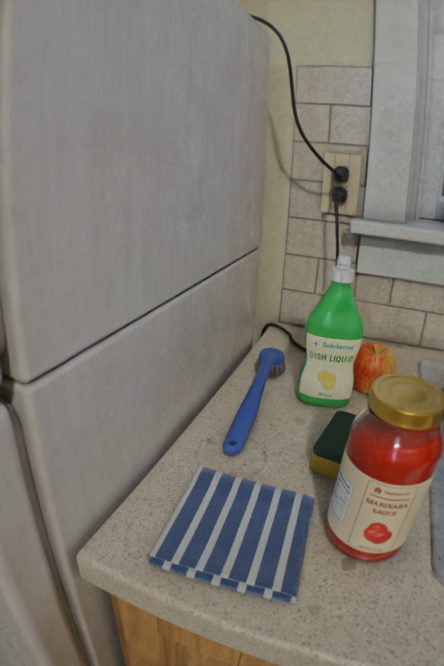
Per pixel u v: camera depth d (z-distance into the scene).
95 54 0.264
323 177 0.747
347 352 0.528
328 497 0.391
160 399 0.448
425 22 0.660
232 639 0.257
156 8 0.318
